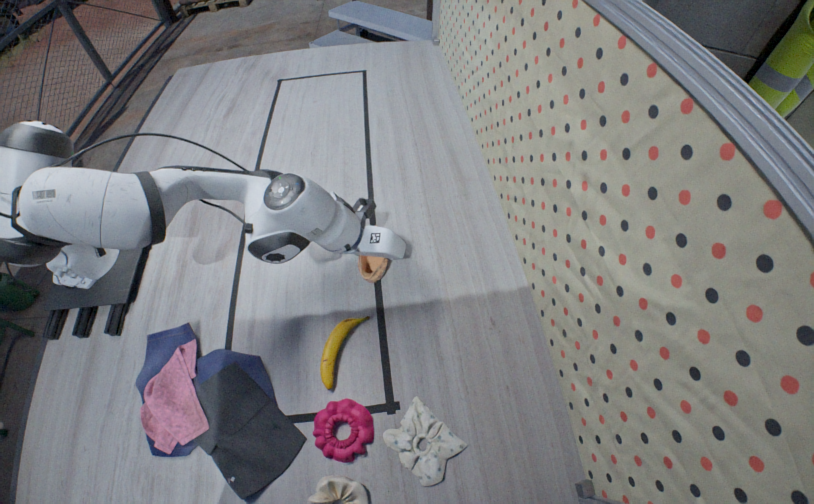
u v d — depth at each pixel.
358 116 1.103
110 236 0.345
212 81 1.223
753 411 0.240
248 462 0.520
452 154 1.020
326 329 0.699
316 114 1.102
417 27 2.334
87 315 0.631
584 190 0.511
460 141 1.057
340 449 0.555
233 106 1.122
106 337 0.631
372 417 0.607
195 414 0.553
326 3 3.579
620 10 0.328
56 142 0.332
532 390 0.652
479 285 0.780
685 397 0.327
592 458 0.535
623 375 0.447
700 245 0.302
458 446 0.582
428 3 2.900
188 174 0.453
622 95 0.387
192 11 3.534
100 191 0.328
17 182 0.294
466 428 0.606
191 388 0.580
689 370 0.323
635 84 0.360
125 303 0.651
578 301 0.565
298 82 1.217
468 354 0.689
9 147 0.285
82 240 0.328
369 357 0.673
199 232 0.811
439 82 1.251
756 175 0.231
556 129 0.569
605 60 0.404
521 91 0.685
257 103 1.133
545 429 0.609
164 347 0.635
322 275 0.769
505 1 0.677
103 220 0.331
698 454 0.302
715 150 0.269
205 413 0.562
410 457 0.558
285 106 1.125
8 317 1.272
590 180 0.490
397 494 0.533
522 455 0.581
